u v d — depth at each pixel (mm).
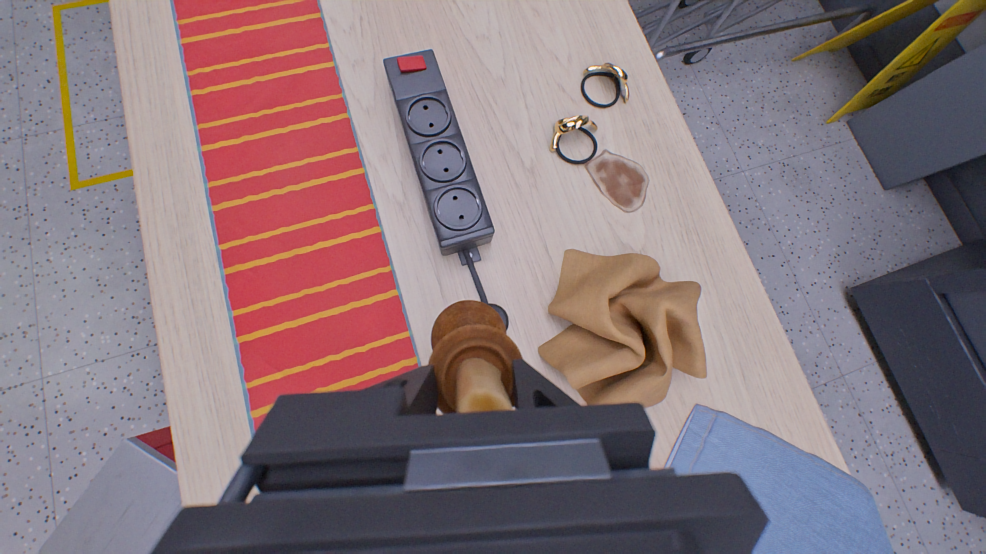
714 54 1667
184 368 332
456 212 346
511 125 417
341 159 389
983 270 1037
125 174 1308
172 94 389
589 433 74
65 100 1348
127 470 473
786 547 340
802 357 1385
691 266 399
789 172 1563
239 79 399
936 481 1326
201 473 315
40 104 1337
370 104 407
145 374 1173
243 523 61
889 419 1362
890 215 1561
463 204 349
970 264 1136
